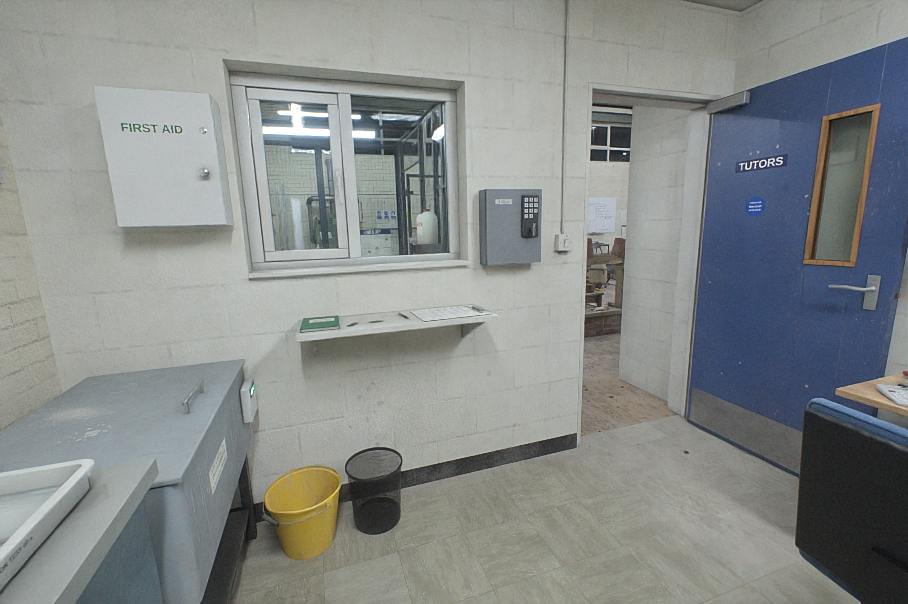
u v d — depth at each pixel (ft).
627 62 6.821
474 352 6.800
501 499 6.443
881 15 5.636
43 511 1.852
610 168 39.914
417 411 6.641
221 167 4.863
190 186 4.682
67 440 3.372
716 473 6.942
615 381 11.132
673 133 8.978
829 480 3.055
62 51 4.500
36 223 4.675
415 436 6.705
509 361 7.052
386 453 6.587
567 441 7.773
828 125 5.946
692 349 8.628
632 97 7.154
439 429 6.829
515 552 5.385
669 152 9.119
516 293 6.871
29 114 4.499
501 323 6.874
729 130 7.319
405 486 6.801
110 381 4.739
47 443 3.332
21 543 1.739
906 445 2.618
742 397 7.512
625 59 6.799
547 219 6.827
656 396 10.090
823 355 6.234
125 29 4.643
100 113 4.310
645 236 9.987
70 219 4.769
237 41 5.007
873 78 5.420
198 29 4.861
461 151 6.367
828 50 6.232
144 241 5.041
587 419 9.006
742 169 7.157
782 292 6.710
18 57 4.393
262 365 5.738
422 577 5.041
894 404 4.189
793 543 5.397
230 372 4.927
